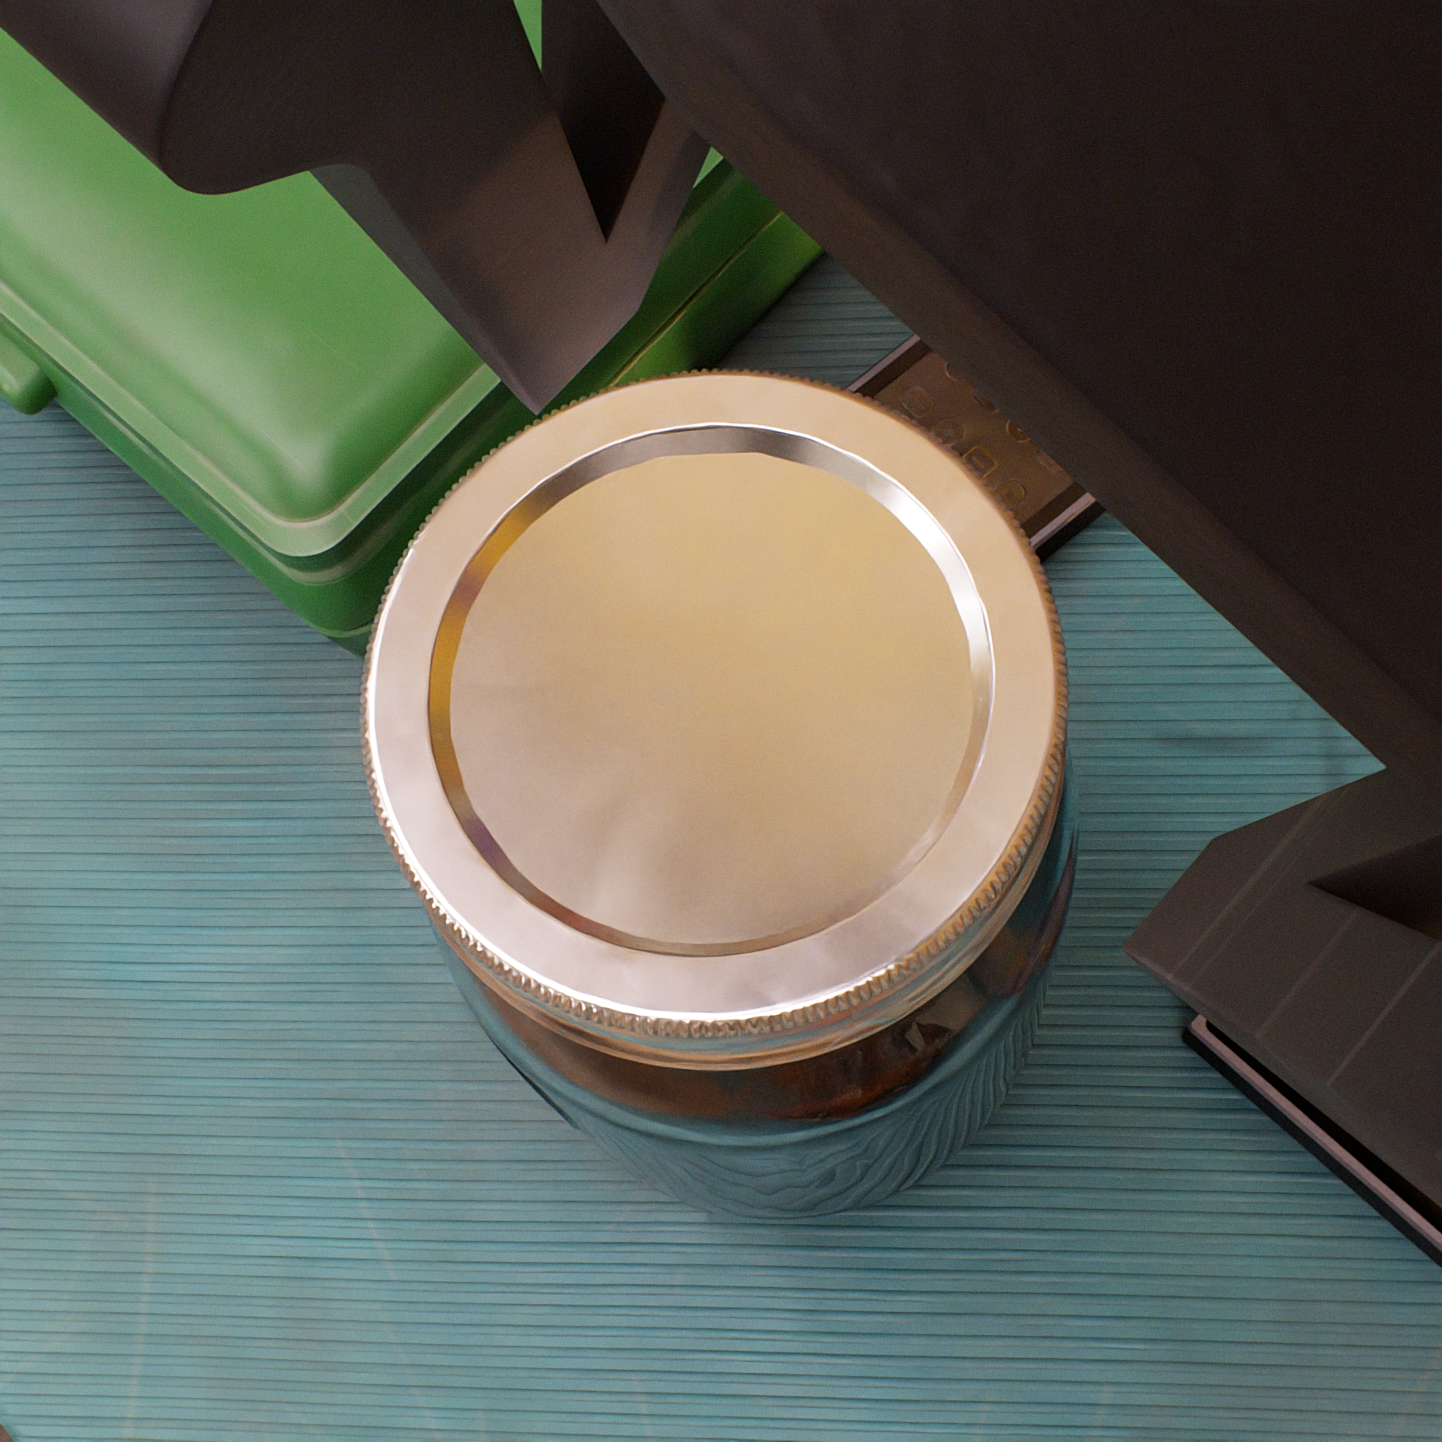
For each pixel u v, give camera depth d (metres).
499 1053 0.352
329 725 0.375
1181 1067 0.339
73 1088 0.359
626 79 0.123
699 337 0.366
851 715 0.224
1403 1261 0.325
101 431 0.348
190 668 0.382
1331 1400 0.320
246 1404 0.339
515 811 0.225
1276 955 0.129
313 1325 0.341
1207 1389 0.323
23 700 0.383
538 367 0.140
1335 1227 0.328
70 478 0.397
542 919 0.219
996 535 0.227
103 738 0.379
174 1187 0.351
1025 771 0.218
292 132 0.086
